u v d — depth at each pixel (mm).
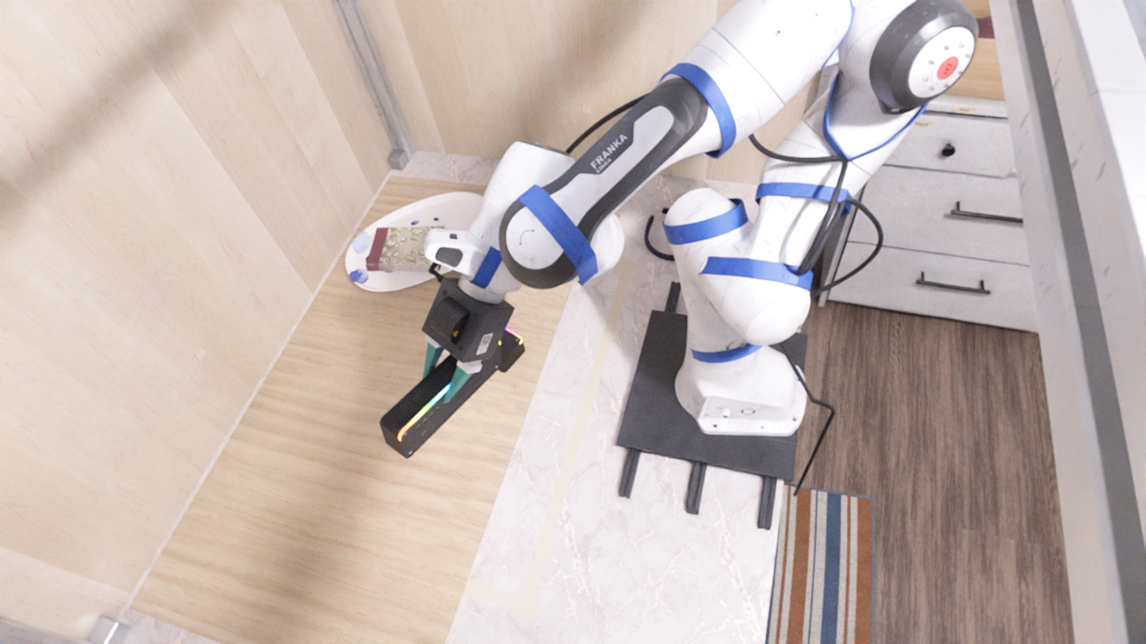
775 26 593
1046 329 152
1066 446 134
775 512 1028
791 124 1296
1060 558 1604
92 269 923
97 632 1009
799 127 757
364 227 1520
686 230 852
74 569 967
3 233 799
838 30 603
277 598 1042
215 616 1036
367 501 1121
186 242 1075
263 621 1023
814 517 1739
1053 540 1630
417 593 1020
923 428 1847
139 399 1036
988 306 1879
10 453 850
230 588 1060
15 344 835
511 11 1263
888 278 1909
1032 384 1881
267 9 1155
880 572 1642
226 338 1198
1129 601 108
